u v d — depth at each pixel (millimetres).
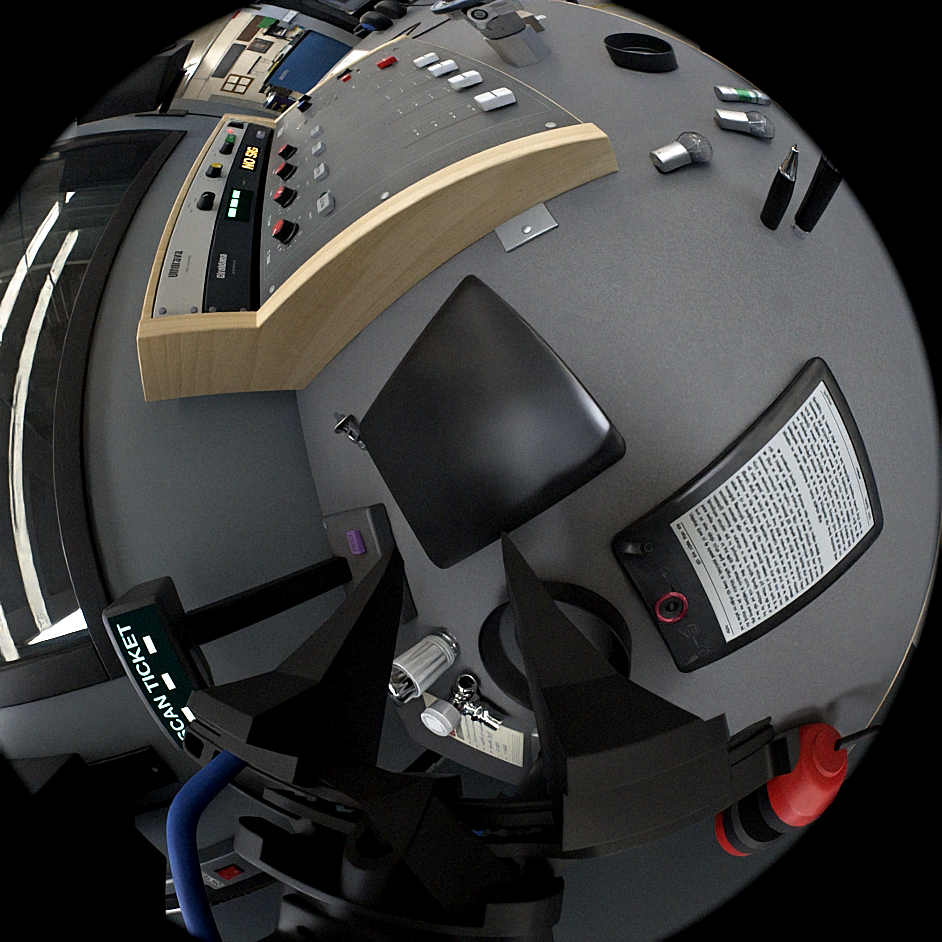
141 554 194
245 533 292
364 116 114
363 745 65
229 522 280
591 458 134
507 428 161
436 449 198
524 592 70
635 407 126
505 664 197
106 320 158
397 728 372
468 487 187
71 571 118
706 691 103
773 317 58
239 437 304
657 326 107
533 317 150
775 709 57
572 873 93
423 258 167
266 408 335
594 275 120
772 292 53
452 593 237
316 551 357
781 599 70
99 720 84
